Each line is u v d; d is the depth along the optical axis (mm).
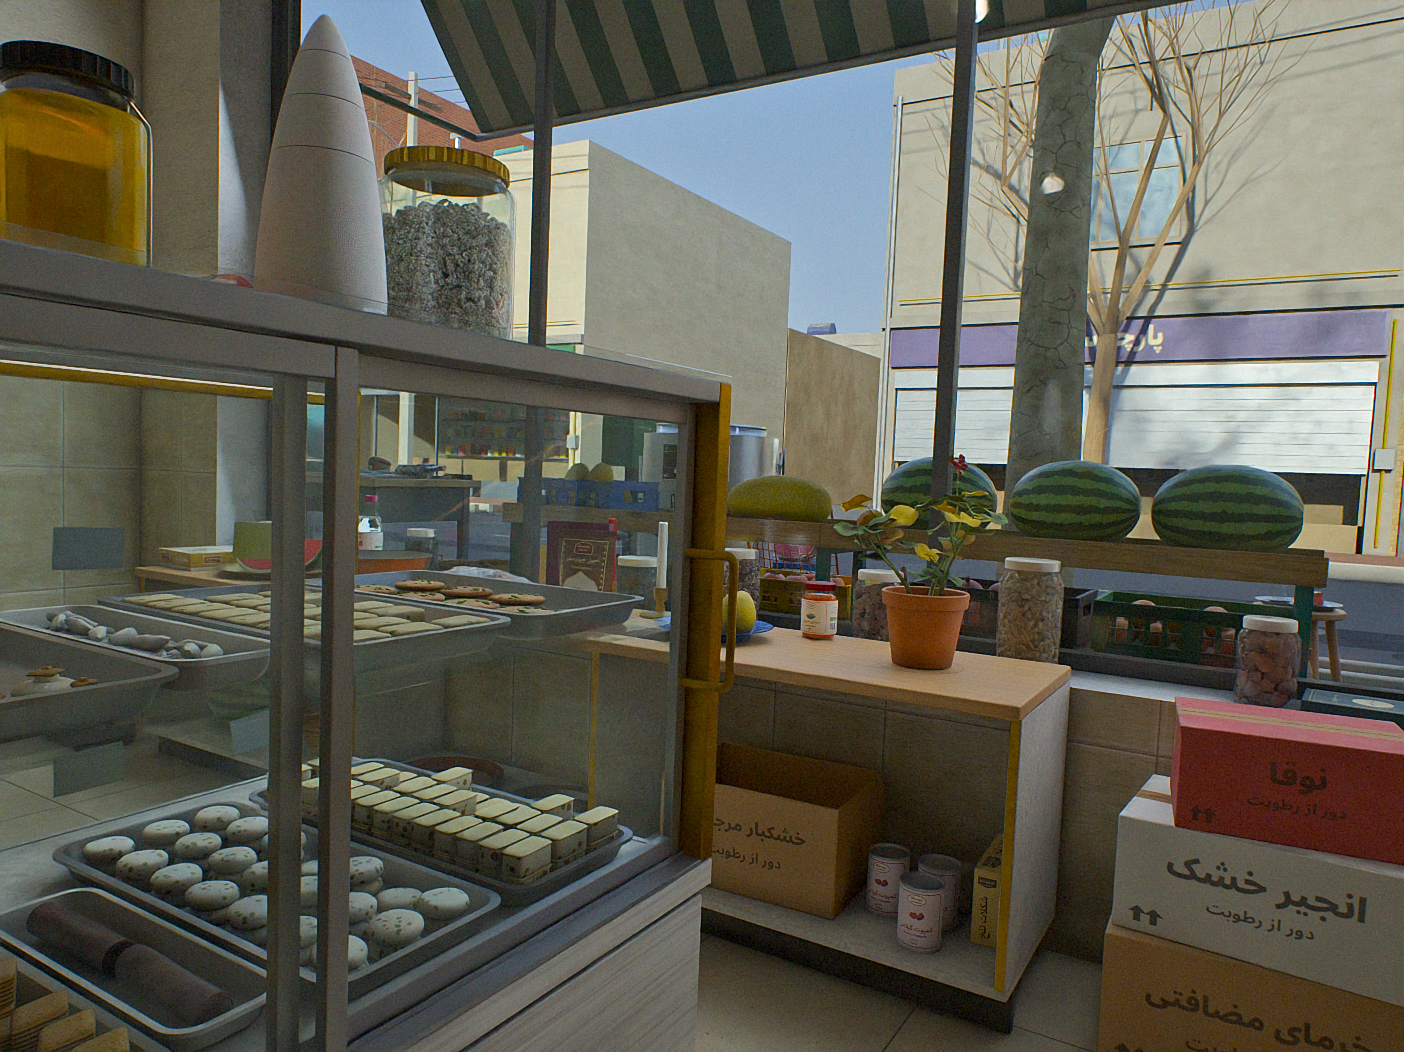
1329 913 1293
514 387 789
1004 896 1469
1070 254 4057
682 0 3407
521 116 4046
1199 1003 1374
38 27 3017
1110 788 1741
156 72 3242
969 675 1640
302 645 634
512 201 1077
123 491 3334
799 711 2063
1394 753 1286
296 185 789
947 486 2064
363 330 626
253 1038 707
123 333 503
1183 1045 1386
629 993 948
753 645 1846
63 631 792
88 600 3260
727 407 1033
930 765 1915
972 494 1716
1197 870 1386
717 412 1021
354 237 804
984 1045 1493
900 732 1946
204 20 3090
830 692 2024
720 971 1683
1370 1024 1275
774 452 4193
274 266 791
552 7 2604
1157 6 2800
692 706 1051
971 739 1871
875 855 1728
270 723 630
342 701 638
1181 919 1400
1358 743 1328
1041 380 4059
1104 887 1752
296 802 639
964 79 2010
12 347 951
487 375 762
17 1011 645
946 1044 1491
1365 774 1301
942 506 1790
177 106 3185
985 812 1861
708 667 1039
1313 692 1670
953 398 2058
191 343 535
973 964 1565
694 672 1048
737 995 1608
